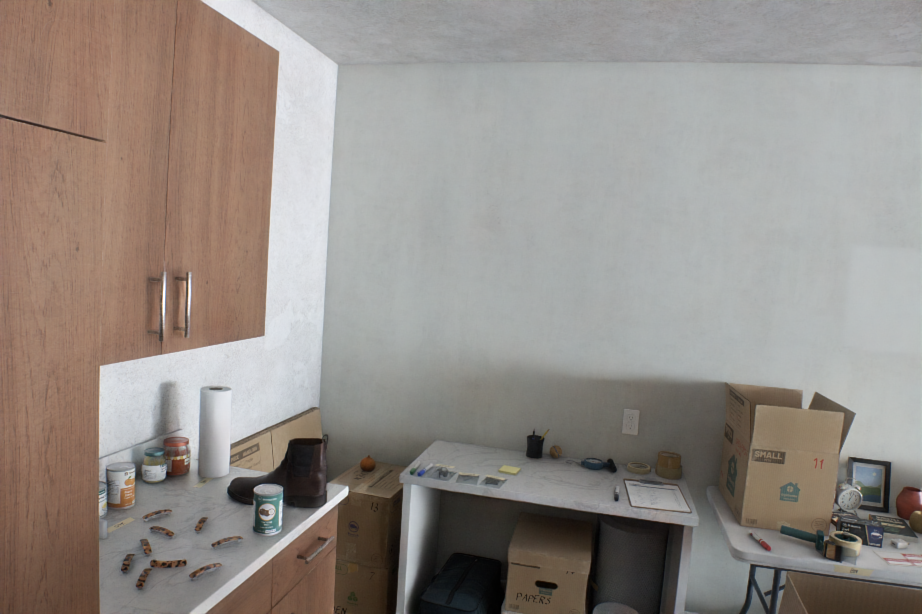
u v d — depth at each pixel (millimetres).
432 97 2940
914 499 2368
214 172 1670
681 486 2549
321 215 3021
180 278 1548
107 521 1573
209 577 1347
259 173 1884
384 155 3012
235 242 1793
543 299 2862
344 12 2370
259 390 2597
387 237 3029
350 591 2660
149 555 1416
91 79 911
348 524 2642
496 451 2883
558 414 2872
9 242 805
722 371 2690
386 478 2819
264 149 1899
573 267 2822
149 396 1953
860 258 2534
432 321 2995
